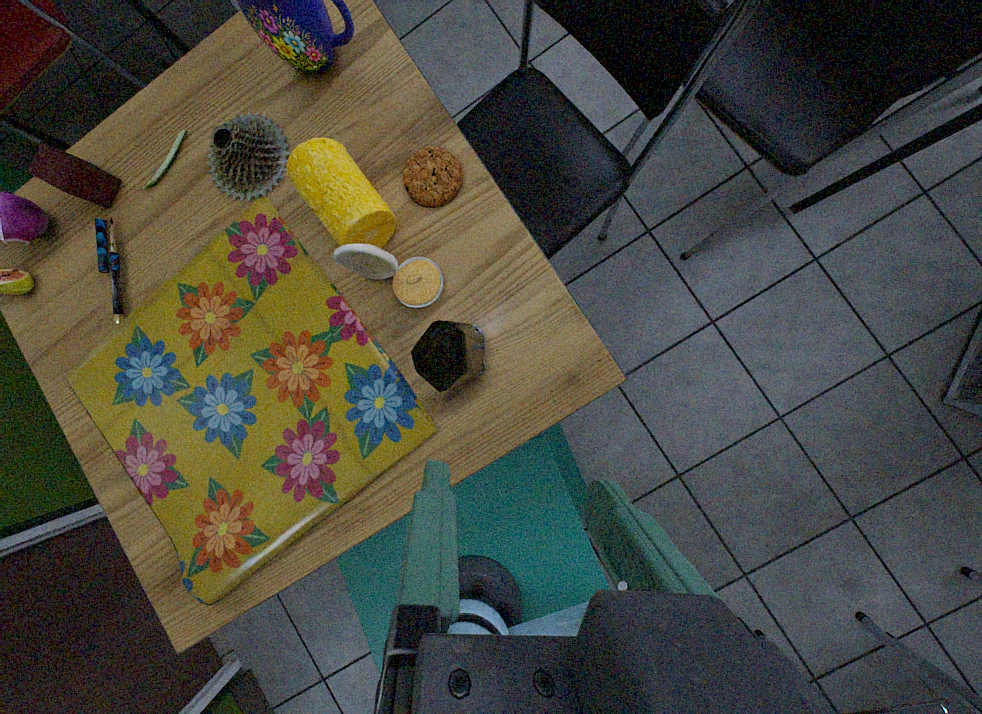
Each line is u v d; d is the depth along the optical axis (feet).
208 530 1.521
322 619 4.075
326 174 1.243
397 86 1.501
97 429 1.643
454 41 4.017
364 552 1.872
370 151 1.510
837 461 3.476
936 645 3.347
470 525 1.808
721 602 0.217
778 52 2.216
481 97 3.968
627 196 3.760
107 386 1.626
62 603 3.361
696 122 3.691
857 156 3.506
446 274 1.460
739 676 0.173
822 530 3.480
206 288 1.577
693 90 1.575
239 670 4.178
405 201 1.487
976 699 2.758
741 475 3.577
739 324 3.605
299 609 4.110
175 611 1.578
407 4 4.092
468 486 1.813
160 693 3.592
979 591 3.314
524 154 2.393
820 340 3.514
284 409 1.521
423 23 4.065
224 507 1.535
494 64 3.957
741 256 3.615
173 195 1.619
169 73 1.633
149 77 4.482
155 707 3.507
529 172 2.387
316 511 1.450
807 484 3.504
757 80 2.229
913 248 3.432
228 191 1.576
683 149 3.702
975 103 3.393
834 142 2.178
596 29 1.695
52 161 1.495
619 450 3.721
